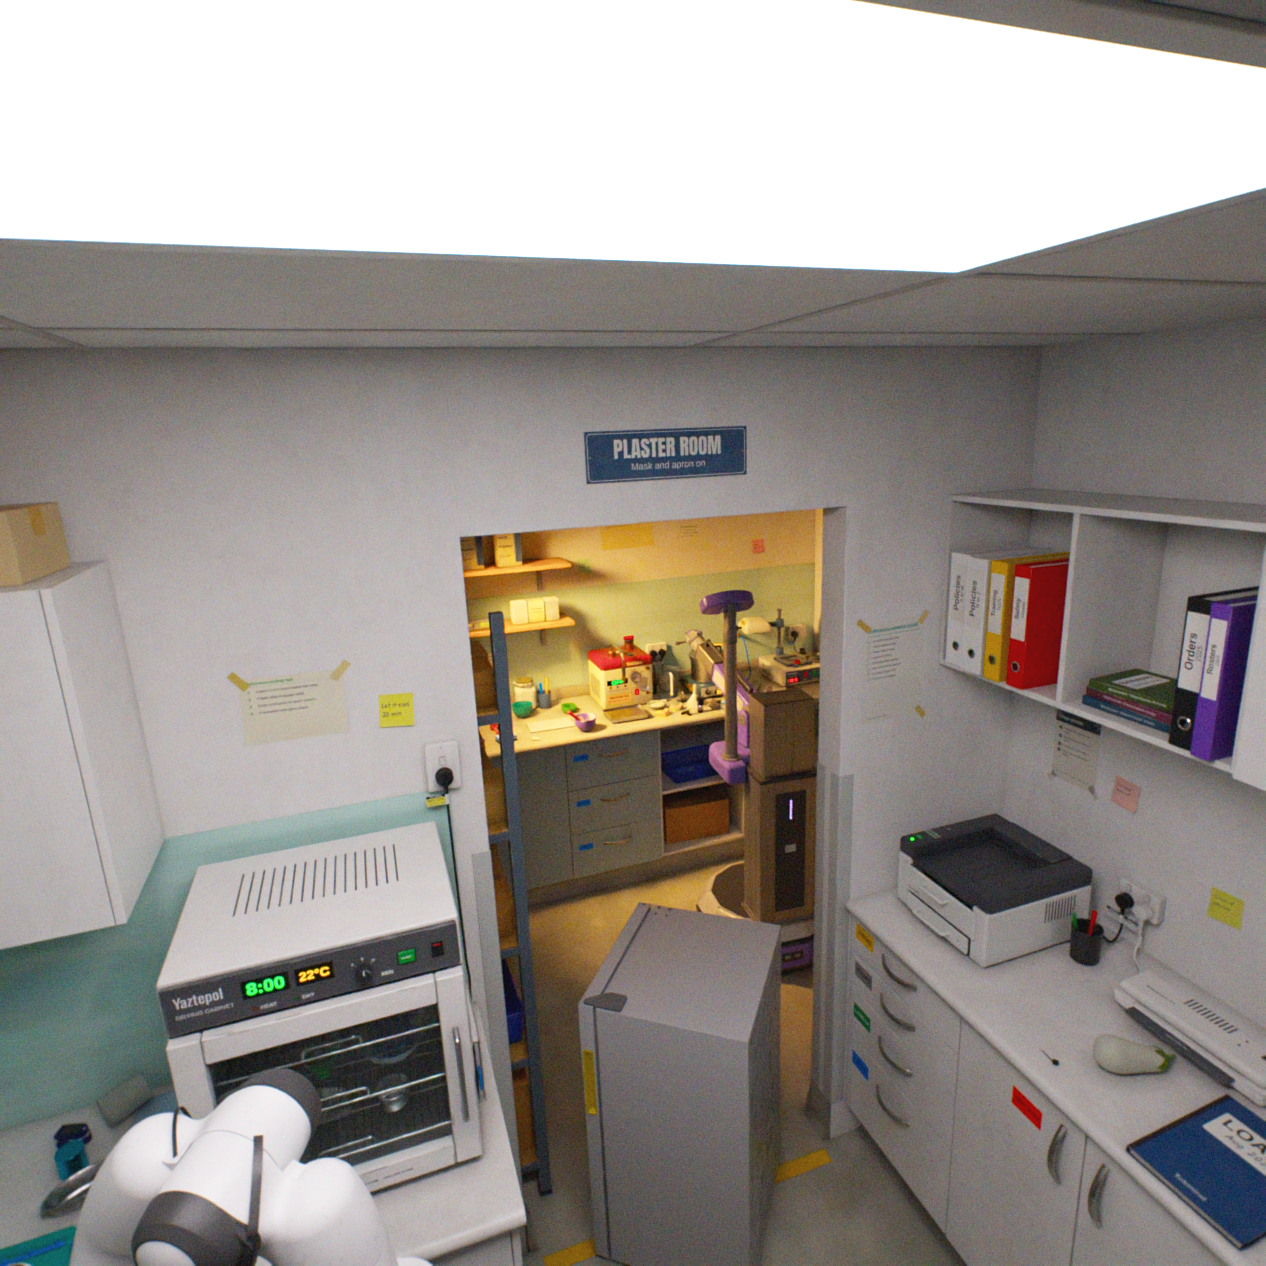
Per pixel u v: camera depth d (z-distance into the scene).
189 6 0.326
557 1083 2.879
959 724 2.413
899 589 2.223
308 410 1.611
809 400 1.997
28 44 0.352
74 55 0.363
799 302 1.231
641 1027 2.006
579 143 0.499
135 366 1.494
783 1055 2.967
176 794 1.684
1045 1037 1.850
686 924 2.370
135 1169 0.836
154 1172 0.840
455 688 1.844
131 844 1.472
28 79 0.385
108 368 1.480
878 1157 2.541
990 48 0.391
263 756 1.729
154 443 1.531
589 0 0.333
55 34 0.344
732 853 4.342
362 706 1.779
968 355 2.132
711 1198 2.069
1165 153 0.562
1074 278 1.092
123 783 1.470
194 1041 1.330
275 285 0.941
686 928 2.351
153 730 1.642
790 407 1.983
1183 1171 1.494
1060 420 2.184
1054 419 2.202
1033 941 2.121
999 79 0.427
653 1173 2.114
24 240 0.671
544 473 1.806
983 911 2.056
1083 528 1.827
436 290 1.013
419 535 1.740
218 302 1.039
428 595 1.776
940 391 2.126
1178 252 0.953
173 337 1.359
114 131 0.452
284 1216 0.817
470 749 1.889
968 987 2.022
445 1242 1.437
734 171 0.566
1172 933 2.048
